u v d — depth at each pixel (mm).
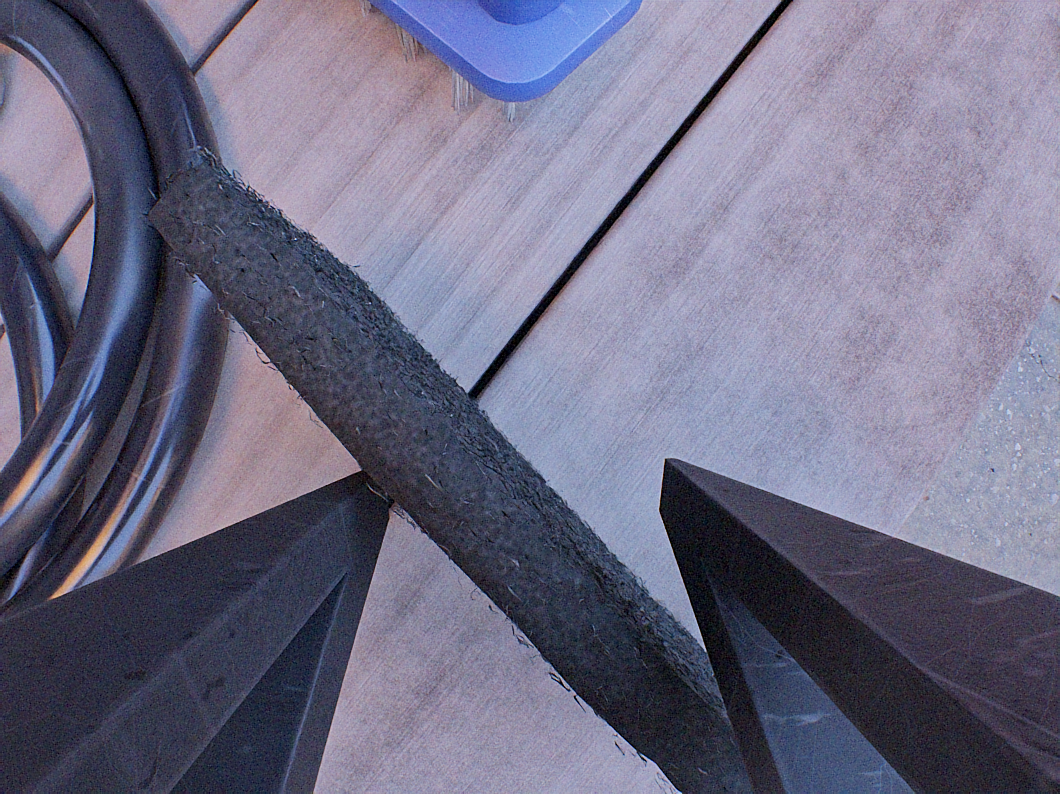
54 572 137
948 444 172
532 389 168
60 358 151
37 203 165
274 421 166
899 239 172
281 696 71
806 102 172
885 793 62
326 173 167
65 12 155
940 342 172
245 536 69
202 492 165
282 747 66
